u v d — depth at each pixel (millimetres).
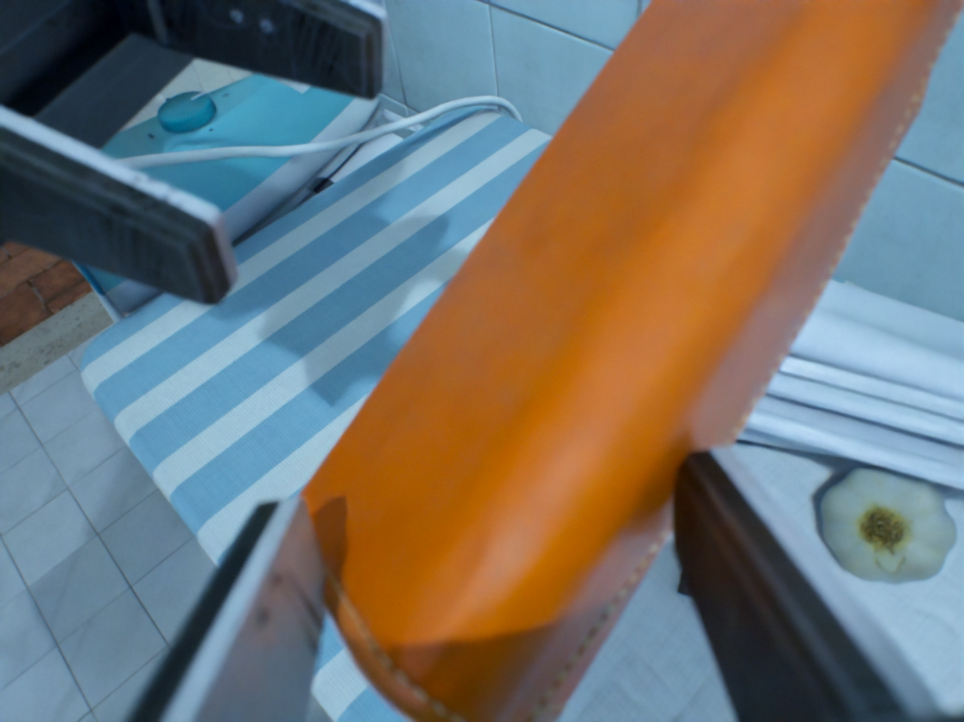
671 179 109
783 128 104
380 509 115
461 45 630
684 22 146
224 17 158
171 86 661
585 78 542
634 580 112
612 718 271
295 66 162
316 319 423
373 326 414
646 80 142
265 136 487
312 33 153
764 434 291
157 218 113
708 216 101
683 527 104
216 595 85
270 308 433
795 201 103
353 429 146
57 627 1234
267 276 451
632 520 99
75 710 1141
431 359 138
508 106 542
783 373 278
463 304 143
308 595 105
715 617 92
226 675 74
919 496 271
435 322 148
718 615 90
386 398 143
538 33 549
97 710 1137
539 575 91
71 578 1291
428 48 670
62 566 1308
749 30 121
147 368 413
